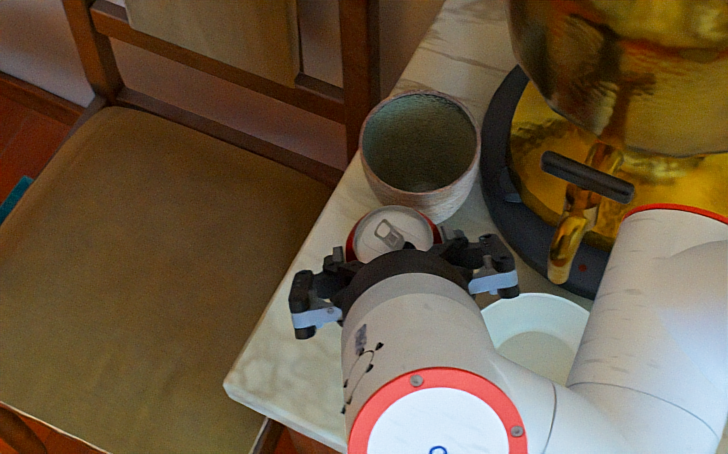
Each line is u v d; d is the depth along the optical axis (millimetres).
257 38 1295
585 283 918
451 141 943
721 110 704
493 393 557
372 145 924
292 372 928
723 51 648
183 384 1324
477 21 1050
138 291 1366
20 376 1358
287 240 1396
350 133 1356
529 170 919
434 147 957
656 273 633
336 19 1371
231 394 937
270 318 948
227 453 1319
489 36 1042
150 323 1350
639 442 596
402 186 974
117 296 1365
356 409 565
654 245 643
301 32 1433
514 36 766
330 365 928
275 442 1387
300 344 937
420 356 569
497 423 561
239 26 1290
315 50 1453
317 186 1453
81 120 1531
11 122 2047
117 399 1328
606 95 715
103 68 1488
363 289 699
